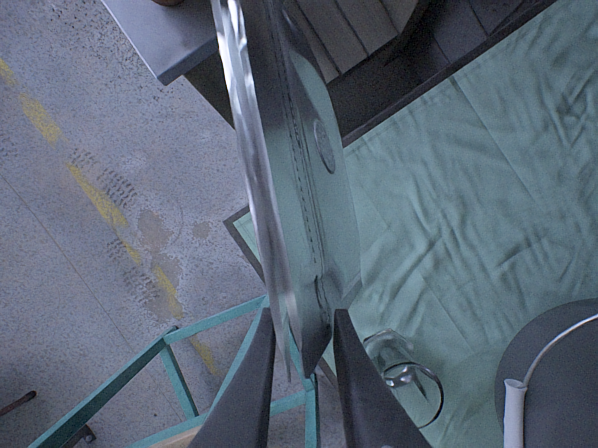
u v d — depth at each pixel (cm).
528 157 43.4
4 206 136.2
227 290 135.5
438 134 43.6
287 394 137.1
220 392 57.9
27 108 133.7
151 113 132.4
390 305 45.0
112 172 134.2
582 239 43.8
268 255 7.0
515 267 44.3
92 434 139.9
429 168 43.9
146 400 139.0
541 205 43.7
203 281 135.5
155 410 139.1
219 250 134.6
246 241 45.2
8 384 140.0
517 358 39.8
